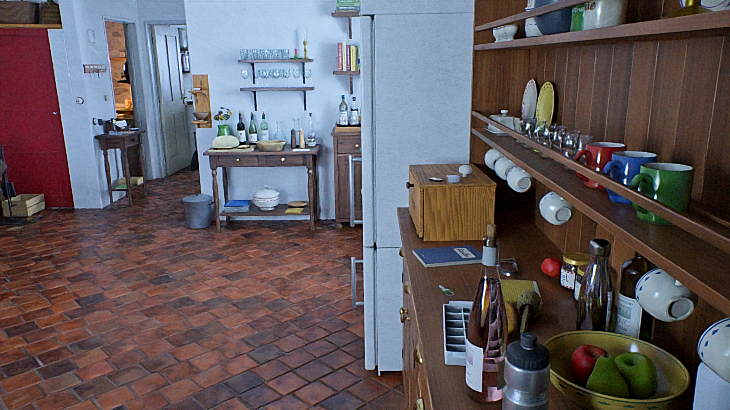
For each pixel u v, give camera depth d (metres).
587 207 1.114
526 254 1.923
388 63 2.489
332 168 5.591
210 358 3.077
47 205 6.300
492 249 1.040
